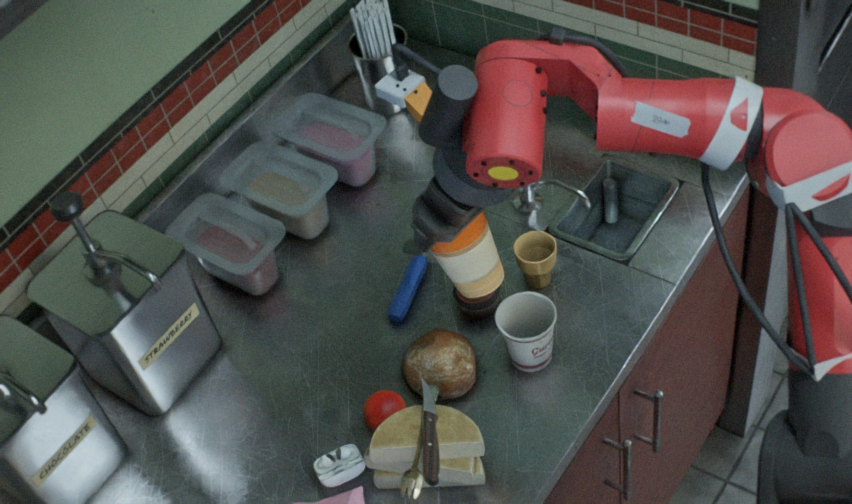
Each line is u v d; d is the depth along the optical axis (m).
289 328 1.554
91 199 1.532
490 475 1.348
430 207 1.089
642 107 0.896
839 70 1.920
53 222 1.485
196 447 1.440
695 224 1.568
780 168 0.851
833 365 0.870
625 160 1.670
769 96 0.884
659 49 1.638
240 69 1.703
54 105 1.413
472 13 1.831
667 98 0.896
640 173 1.656
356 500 1.330
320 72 1.838
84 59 1.428
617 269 1.535
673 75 1.660
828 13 1.731
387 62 1.738
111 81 1.485
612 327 1.470
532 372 1.442
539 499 1.330
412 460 1.310
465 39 1.892
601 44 0.922
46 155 1.433
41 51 1.360
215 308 1.600
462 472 1.298
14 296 1.469
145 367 1.406
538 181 1.593
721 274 1.752
